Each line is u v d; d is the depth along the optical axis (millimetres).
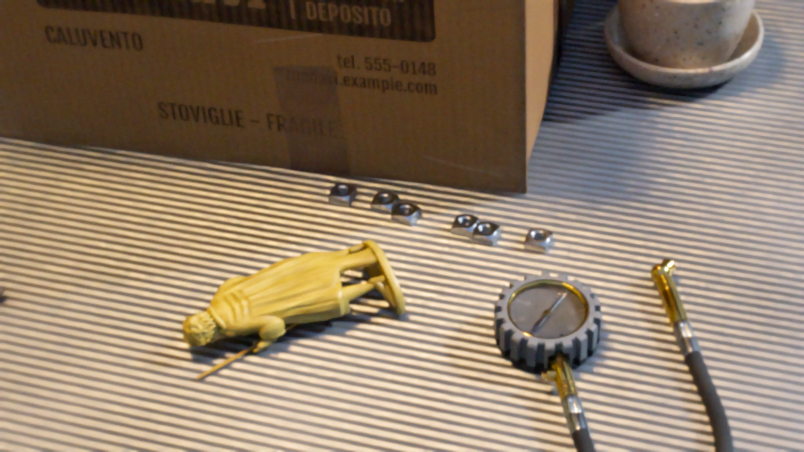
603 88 1258
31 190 1206
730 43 1229
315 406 1015
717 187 1156
